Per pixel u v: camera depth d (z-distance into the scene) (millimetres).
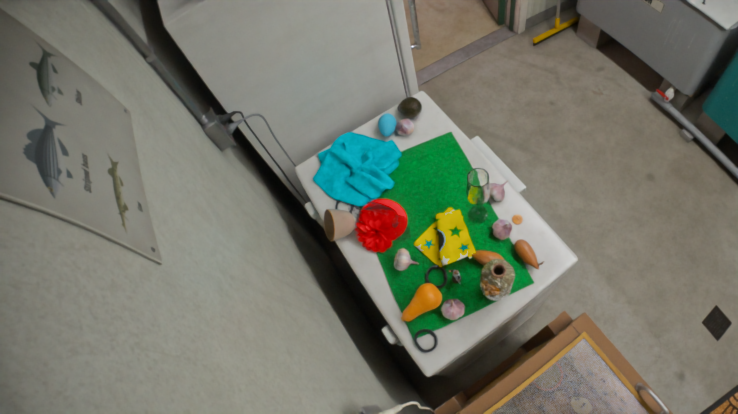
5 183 223
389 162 1192
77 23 462
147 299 311
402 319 972
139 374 242
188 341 338
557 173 2158
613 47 2626
